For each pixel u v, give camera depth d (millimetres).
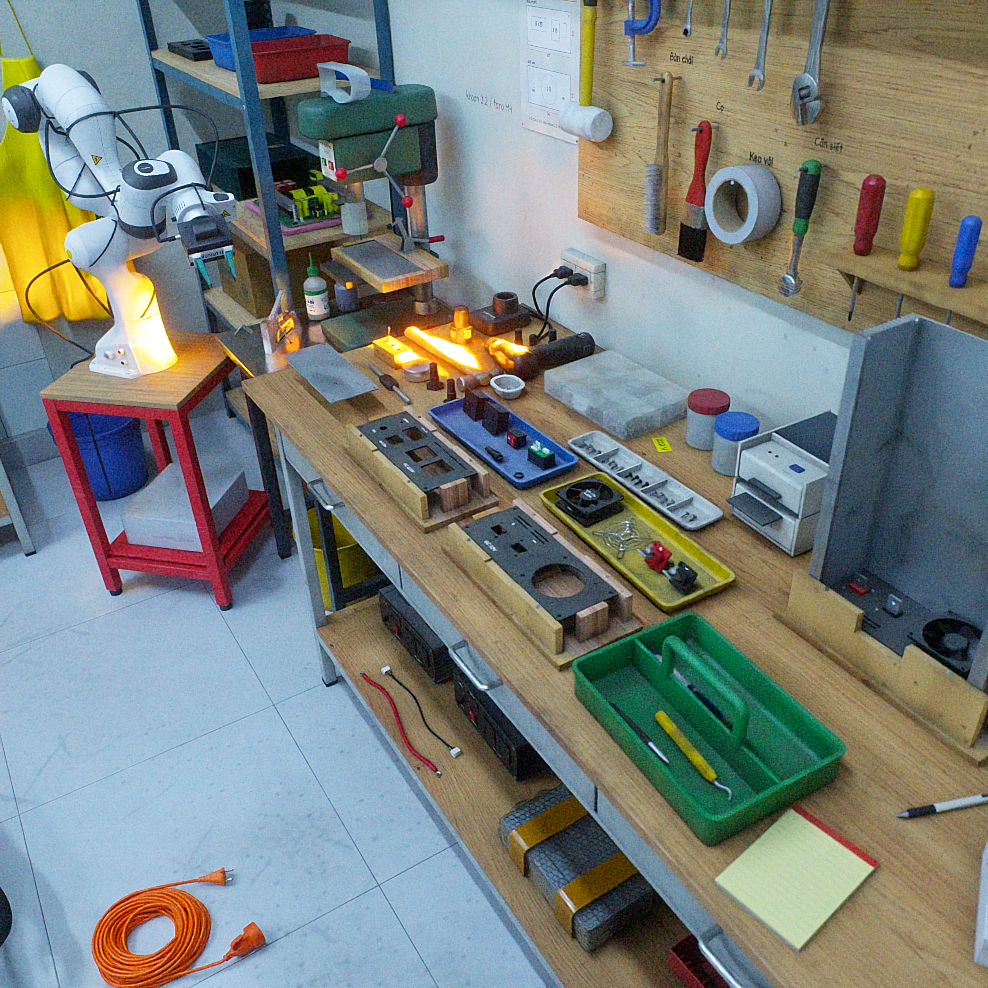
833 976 889
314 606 2271
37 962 1832
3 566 2896
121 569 2861
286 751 2247
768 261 1523
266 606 2692
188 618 2661
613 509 1523
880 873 976
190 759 2237
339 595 2475
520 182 2122
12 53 2804
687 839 1019
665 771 1033
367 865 1983
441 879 1948
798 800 1055
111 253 2272
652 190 1627
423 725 2032
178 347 2589
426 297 2472
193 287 3408
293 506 2108
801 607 1261
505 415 1732
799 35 1337
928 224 1217
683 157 1612
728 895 962
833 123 1335
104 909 1920
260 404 1896
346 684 2423
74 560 2908
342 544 2749
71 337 3266
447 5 2146
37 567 2885
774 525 1425
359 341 2359
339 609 2497
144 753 2258
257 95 2310
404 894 1923
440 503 1549
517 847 1692
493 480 1623
